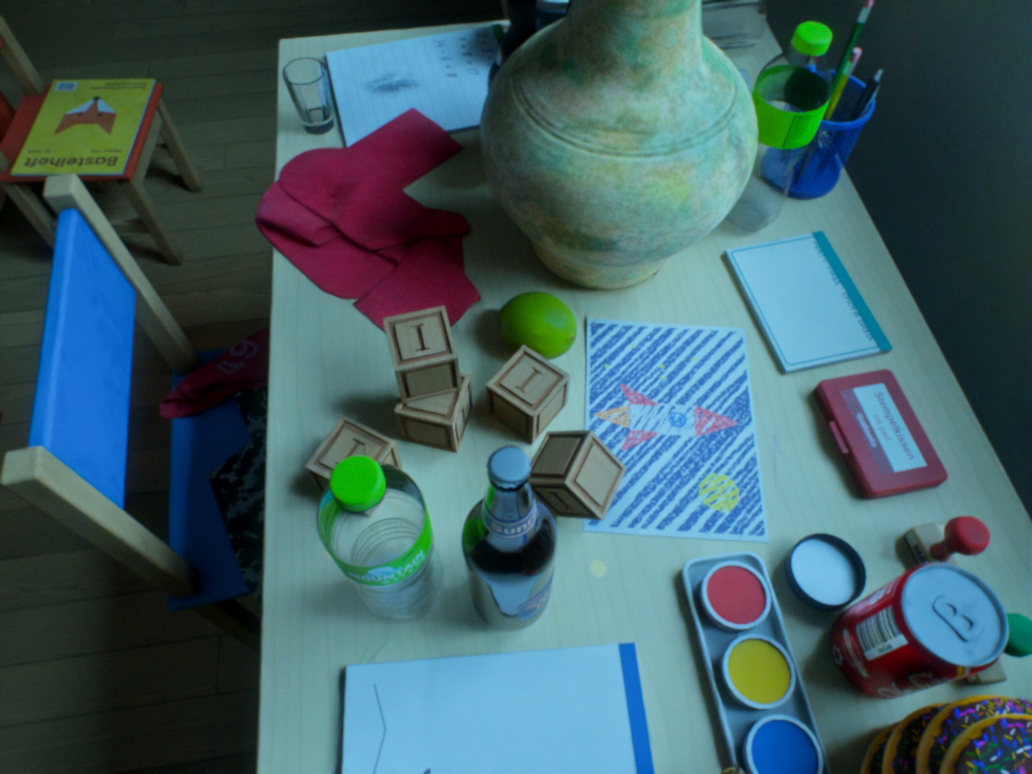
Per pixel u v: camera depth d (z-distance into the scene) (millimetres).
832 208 769
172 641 1237
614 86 521
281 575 568
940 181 871
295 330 686
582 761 495
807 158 743
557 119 540
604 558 576
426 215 750
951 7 818
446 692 517
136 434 1436
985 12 770
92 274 737
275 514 593
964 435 633
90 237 748
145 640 1237
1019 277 769
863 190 1029
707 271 725
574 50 526
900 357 674
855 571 561
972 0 786
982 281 823
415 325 568
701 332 686
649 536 585
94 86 1531
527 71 565
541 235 598
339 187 764
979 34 782
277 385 655
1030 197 742
